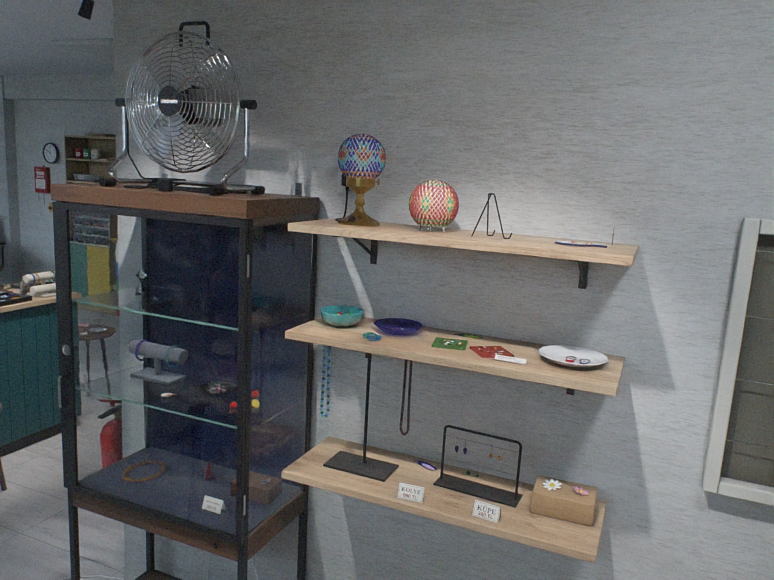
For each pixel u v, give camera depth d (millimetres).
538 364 1609
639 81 1616
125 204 1827
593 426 1788
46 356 3943
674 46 1575
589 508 1659
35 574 2748
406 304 1958
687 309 1649
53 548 2934
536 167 1747
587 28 1646
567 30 1666
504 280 1827
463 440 1949
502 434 1897
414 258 1926
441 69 1811
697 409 1675
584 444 1805
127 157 2307
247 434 1805
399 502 1734
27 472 3610
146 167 2279
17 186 7955
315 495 2196
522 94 1733
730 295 1606
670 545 1752
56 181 7690
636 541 1787
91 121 7336
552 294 1780
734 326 1570
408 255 1932
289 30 1980
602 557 1832
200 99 1873
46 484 3492
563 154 1714
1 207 7929
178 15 2133
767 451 1618
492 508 1671
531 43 1705
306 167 2026
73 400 2035
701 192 1598
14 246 8016
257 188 1944
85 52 5307
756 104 1525
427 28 1809
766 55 1503
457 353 1667
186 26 2127
